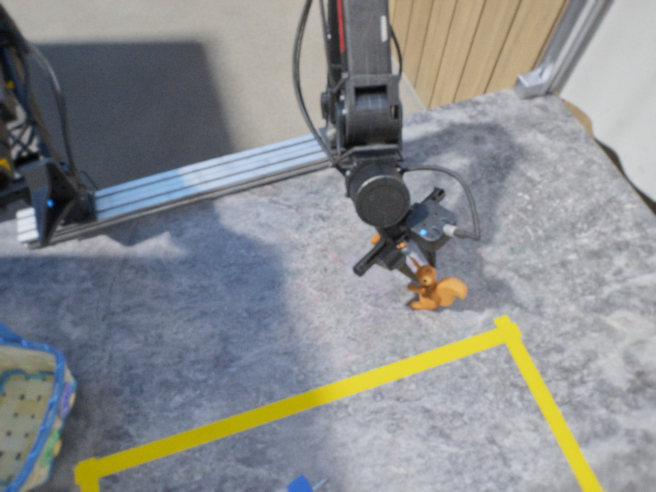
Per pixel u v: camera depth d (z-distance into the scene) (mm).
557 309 697
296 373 654
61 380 549
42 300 711
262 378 651
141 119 2002
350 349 670
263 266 736
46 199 433
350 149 516
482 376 650
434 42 1725
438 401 634
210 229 770
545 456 599
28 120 636
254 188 810
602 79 826
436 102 1853
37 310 703
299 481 577
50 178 449
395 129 499
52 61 2193
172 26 2307
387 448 606
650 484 581
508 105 902
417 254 744
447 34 1622
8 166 466
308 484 576
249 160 802
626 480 583
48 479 579
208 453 604
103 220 754
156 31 2290
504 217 777
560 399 633
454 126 876
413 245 752
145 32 2287
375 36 474
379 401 635
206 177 785
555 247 749
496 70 1409
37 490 583
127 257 746
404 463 597
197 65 2165
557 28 811
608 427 615
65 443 611
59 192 467
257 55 2194
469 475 589
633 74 752
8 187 467
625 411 624
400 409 630
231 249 752
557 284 717
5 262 743
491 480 586
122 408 632
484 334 679
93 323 692
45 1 2426
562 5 1087
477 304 702
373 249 589
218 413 629
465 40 1523
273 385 646
